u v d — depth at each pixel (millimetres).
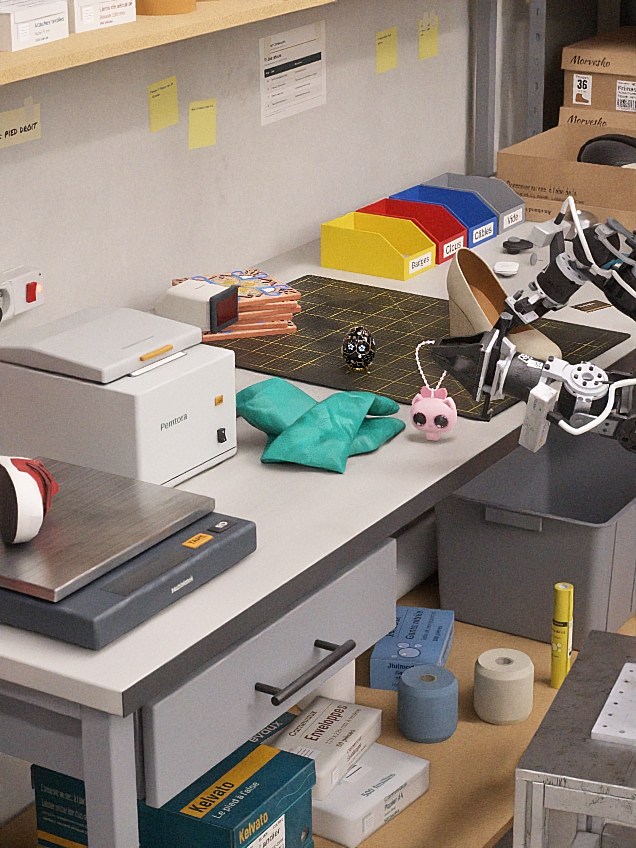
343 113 3594
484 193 3704
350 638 2446
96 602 2065
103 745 2055
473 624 3687
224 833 2589
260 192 3406
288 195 3485
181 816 2619
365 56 3624
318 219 3586
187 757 2171
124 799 2088
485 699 3324
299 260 3447
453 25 3889
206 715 2189
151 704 2101
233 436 2553
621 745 2720
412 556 3785
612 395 2417
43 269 2942
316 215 3577
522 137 4241
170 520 2221
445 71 3895
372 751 3152
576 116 4060
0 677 2063
